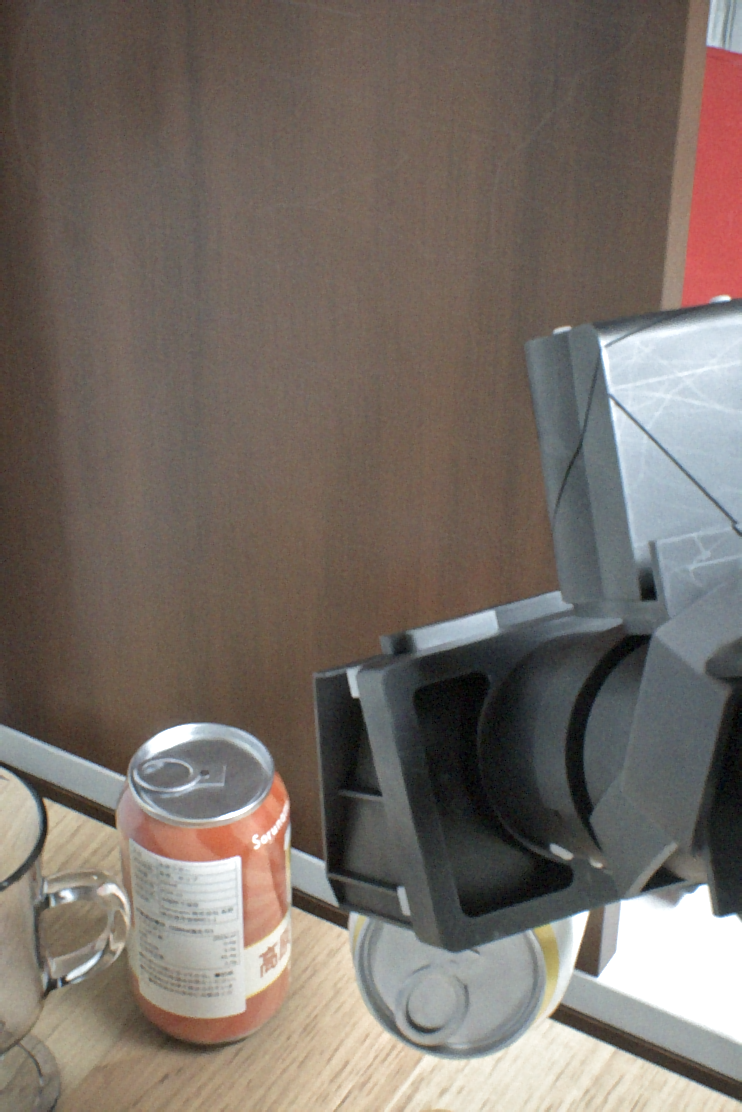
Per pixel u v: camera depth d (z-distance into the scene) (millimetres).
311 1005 954
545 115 762
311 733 980
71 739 1069
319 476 900
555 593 615
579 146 761
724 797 464
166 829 868
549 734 538
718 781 464
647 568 476
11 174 902
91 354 931
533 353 507
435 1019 672
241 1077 924
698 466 480
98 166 876
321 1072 926
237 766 891
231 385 899
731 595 458
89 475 969
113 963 972
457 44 765
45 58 862
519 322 811
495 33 756
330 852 664
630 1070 928
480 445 850
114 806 1078
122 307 908
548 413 504
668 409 479
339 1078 924
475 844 592
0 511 1011
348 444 883
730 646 449
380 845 634
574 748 530
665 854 497
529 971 661
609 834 515
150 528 966
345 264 839
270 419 898
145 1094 917
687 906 1000
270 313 870
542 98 759
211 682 997
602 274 783
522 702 563
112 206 883
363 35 783
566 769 529
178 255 879
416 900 583
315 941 983
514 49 755
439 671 575
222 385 902
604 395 478
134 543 976
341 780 640
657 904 1001
